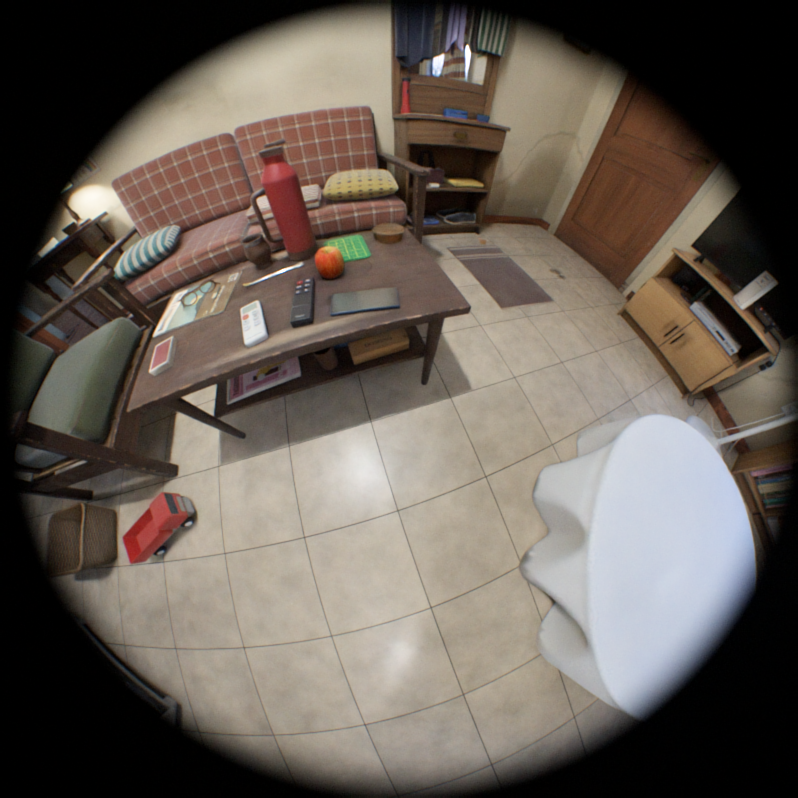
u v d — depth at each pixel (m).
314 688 0.374
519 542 0.590
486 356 0.915
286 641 0.437
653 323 0.916
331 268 0.457
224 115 0.546
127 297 0.507
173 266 0.655
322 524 0.611
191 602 0.447
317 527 0.606
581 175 1.133
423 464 0.706
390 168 1.105
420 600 0.518
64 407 0.319
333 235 0.871
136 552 0.429
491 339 0.962
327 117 0.665
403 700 0.370
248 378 0.645
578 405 0.816
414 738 0.306
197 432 0.726
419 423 0.771
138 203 0.579
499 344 0.950
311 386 0.656
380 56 0.523
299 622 0.469
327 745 0.281
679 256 0.644
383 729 0.321
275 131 0.640
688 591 0.272
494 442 0.742
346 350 0.714
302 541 0.583
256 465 0.683
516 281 1.190
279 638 0.439
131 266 0.560
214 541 0.553
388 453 0.721
